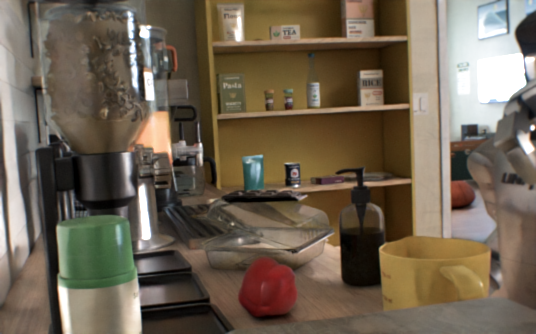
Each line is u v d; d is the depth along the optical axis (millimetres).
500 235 1020
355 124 3405
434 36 3464
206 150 3169
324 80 3344
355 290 986
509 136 675
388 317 466
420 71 3471
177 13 3178
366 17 3198
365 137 3425
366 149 3434
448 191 3571
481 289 525
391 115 3325
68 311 521
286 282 859
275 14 3253
